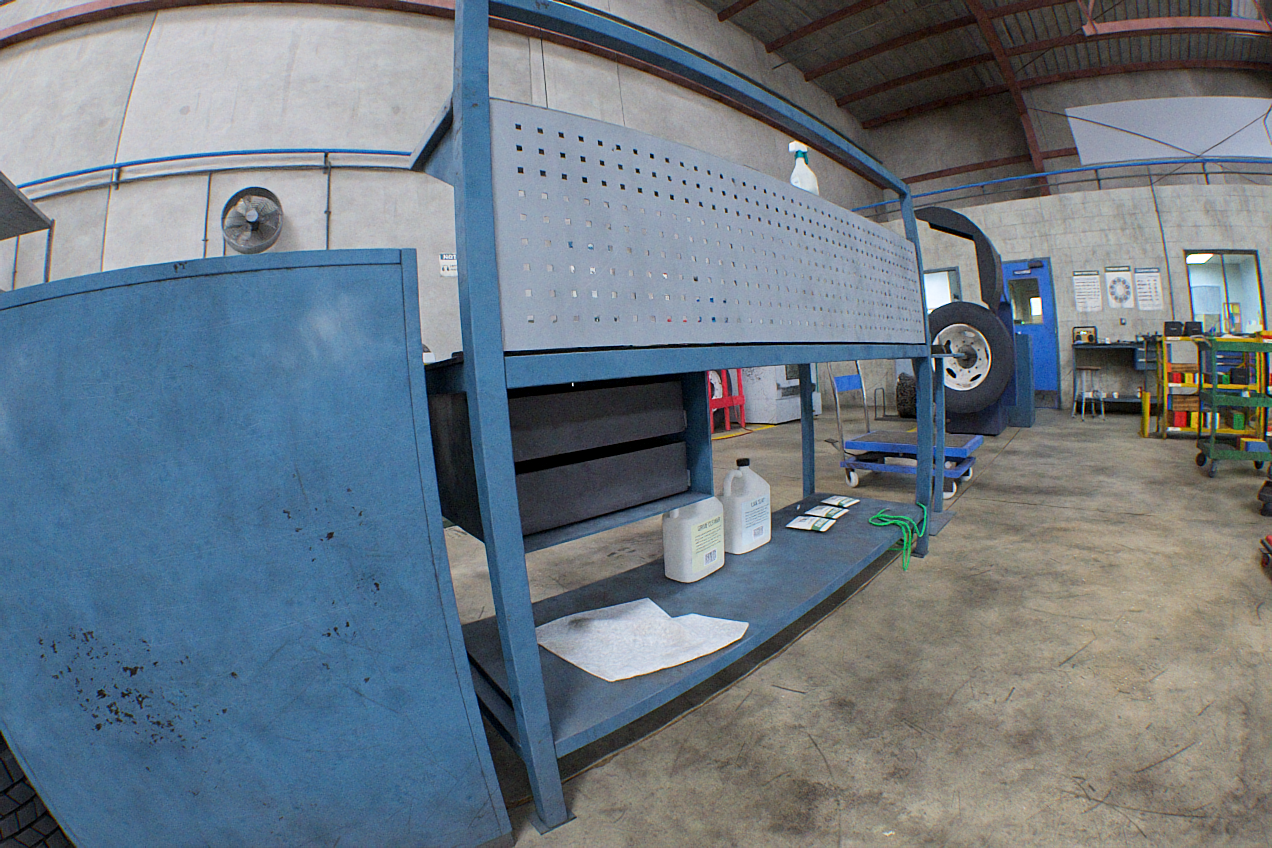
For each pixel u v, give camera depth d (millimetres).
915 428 4792
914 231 1568
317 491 521
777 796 739
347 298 533
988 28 4852
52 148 2177
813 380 6552
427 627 600
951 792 602
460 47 593
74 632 324
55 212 2369
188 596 424
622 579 1413
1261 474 1056
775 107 1024
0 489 271
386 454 569
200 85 3068
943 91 8286
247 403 471
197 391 435
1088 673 725
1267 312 1738
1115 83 4837
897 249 1465
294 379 502
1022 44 5525
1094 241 4009
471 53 594
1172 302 3131
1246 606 476
